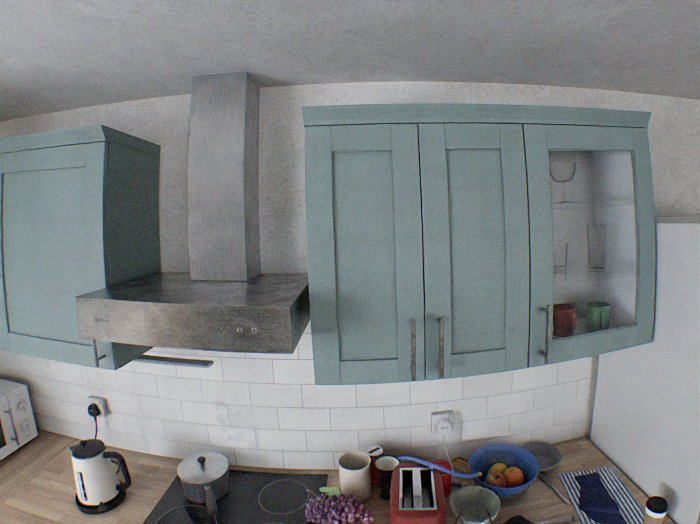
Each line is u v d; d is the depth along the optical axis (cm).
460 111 90.1
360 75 118.3
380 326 88.3
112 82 102.1
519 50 98.0
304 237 121.1
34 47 69.9
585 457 105.3
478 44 95.3
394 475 89.9
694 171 128.3
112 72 94.6
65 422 111.0
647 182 92.5
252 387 116.1
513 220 90.3
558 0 70.1
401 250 88.9
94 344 80.1
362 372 86.6
